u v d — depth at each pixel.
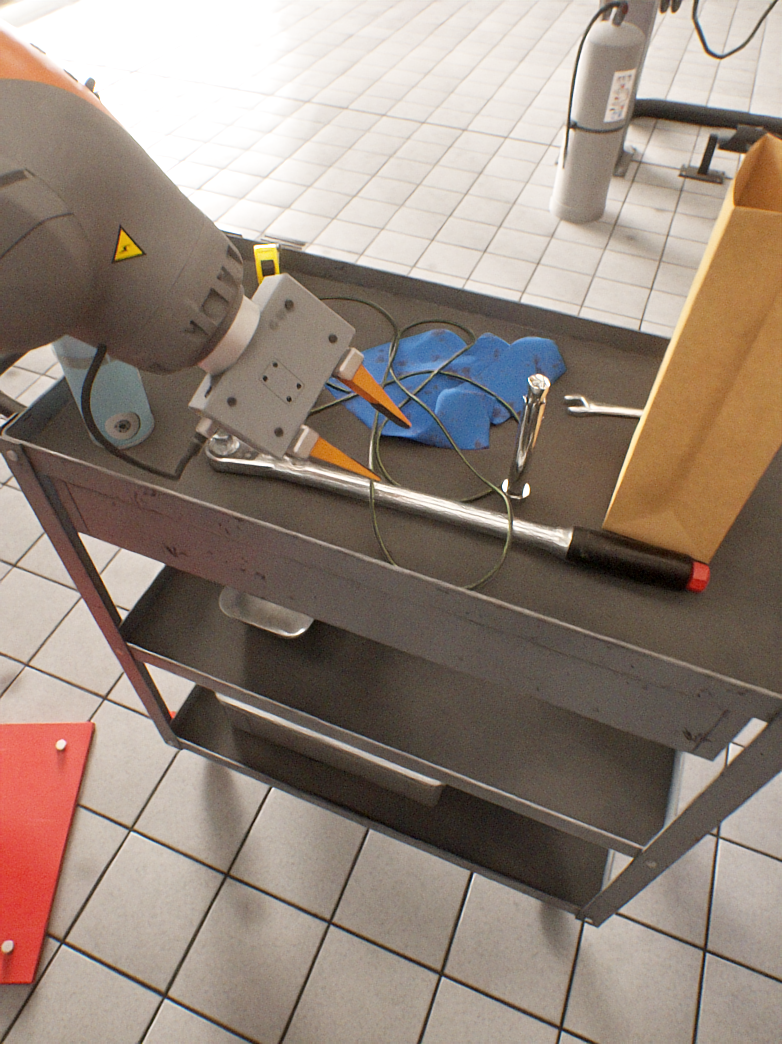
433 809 1.183
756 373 0.505
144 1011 1.115
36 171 0.325
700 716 0.589
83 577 0.855
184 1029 1.101
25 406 0.739
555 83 3.624
